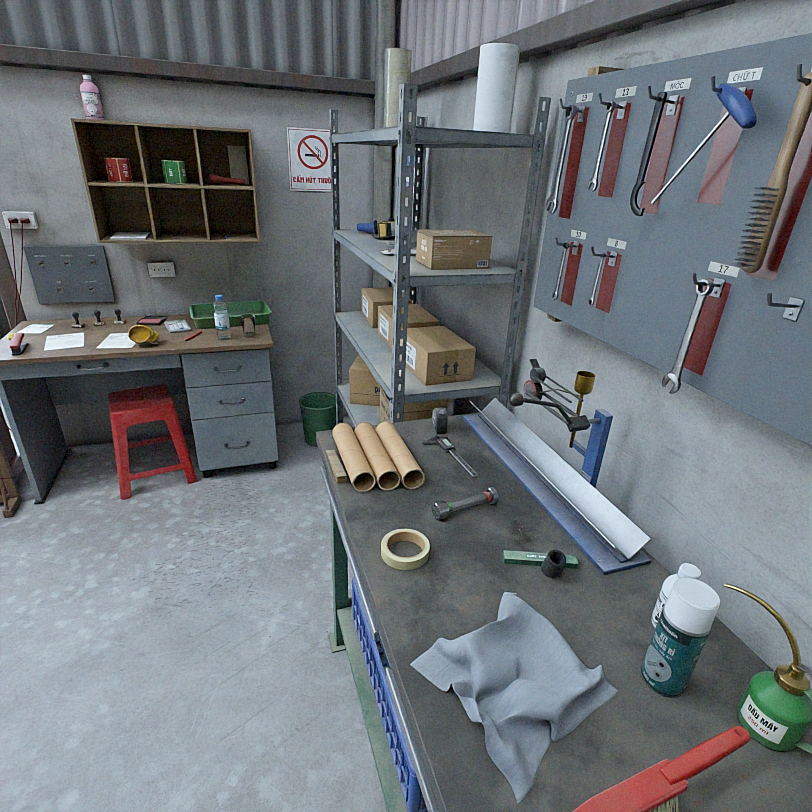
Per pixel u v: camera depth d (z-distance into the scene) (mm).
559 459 1298
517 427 1466
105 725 1539
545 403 1096
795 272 767
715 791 674
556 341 1521
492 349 1913
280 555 2220
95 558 2154
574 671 802
